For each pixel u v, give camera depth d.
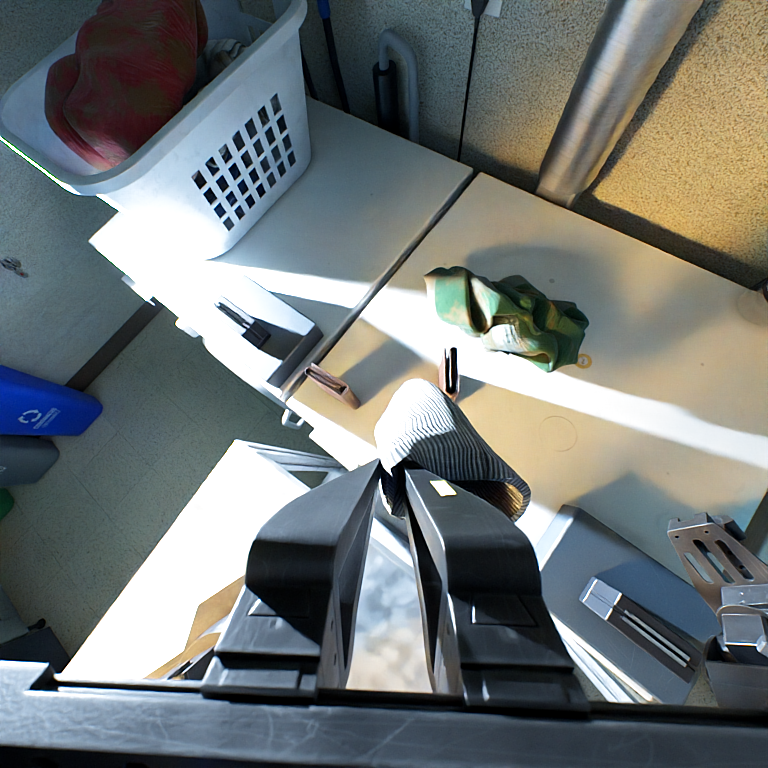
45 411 1.432
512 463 0.496
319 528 0.071
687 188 0.541
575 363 0.495
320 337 0.591
